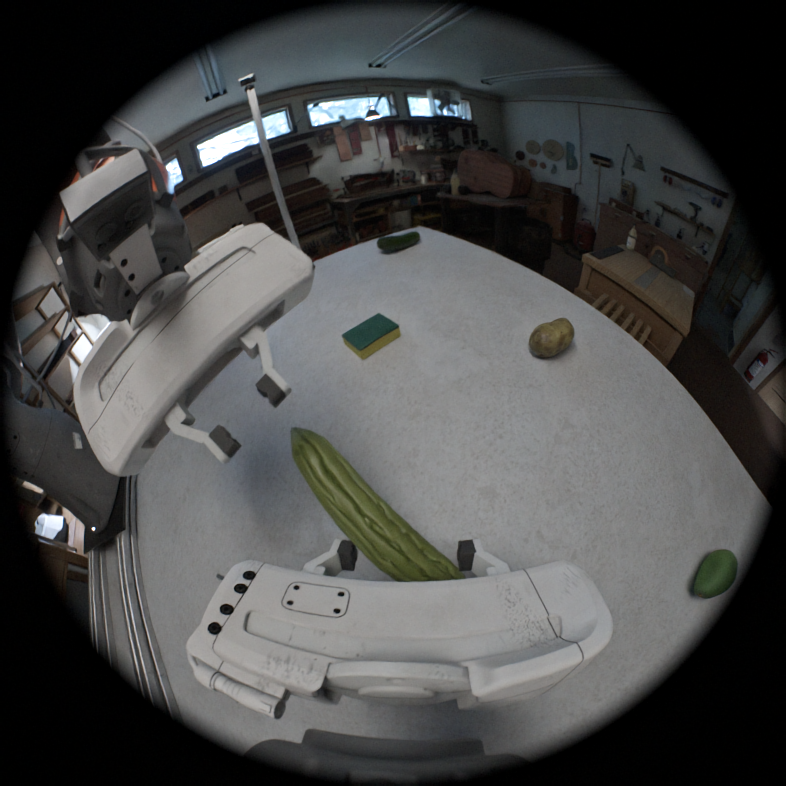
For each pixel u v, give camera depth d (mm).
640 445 236
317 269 694
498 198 1385
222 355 146
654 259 711
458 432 308
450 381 359
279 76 714
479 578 105
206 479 308
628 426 259
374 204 2338
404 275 575
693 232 876
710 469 156
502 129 2250
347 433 331
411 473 285
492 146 2498
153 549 224
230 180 1613
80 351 1109
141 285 88
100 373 77
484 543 222
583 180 1894
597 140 1209
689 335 1360
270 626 70
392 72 1098
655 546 146
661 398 266
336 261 708
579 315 414
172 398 105
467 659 56
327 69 830
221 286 126
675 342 508
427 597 95
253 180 1645
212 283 126
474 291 495
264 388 138
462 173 1453
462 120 2026
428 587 102
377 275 596
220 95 582
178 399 117
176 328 109
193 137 946
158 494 293
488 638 66
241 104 941
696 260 867
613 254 767
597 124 1009
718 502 118
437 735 69
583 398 303
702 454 178
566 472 248
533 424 296
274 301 142
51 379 646
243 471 312
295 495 284
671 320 490
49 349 625
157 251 97
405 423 328
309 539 248
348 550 146
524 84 1038
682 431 218
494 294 482
